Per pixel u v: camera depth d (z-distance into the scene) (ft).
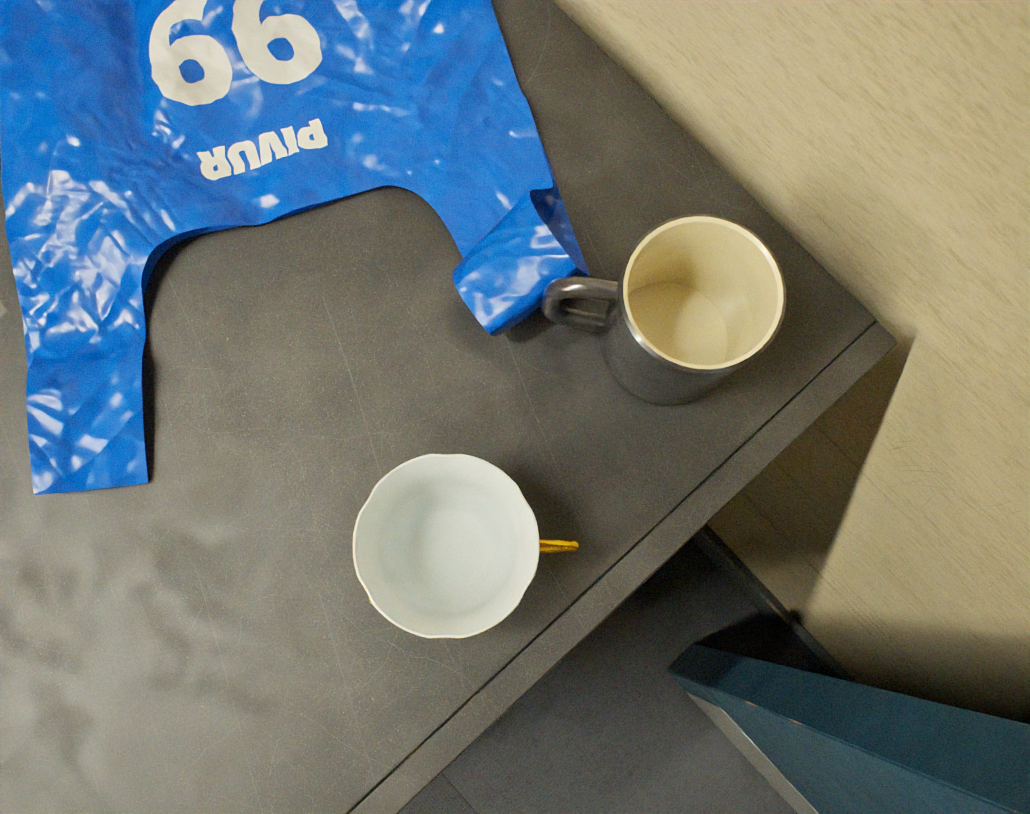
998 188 1.454
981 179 1.469
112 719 1.715
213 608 1.751
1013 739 1.777
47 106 1.825
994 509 2.174
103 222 1.812
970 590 2.600
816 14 1.498
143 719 1.715
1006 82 1.302
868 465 2.548
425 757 1.706
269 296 1.859
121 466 1.766
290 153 1.890
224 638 1.742
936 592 2.803
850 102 1.581
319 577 1.762
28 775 1.697
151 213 1.823
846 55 1.510
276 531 1.777
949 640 3.001
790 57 1.620
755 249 1.566
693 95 1.942
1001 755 1.763
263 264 1.871
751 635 4.629
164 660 1.734
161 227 1.822
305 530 1.778
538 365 1.837
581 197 1.899
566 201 1.898
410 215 1.891
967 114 1.398
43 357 1.819
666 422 1.818
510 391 1.827
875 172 1.658
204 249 1.876
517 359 1.839
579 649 4.613
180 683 1.727
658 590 4.666
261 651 1.738
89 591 1.756
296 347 1.841
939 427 2.107
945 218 1.599
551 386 1.829
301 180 1.875
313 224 1.886
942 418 2.070
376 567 1.585
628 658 4.607
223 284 1.863
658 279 1.827
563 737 4.539
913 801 2.171
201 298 1.858
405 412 1.819
